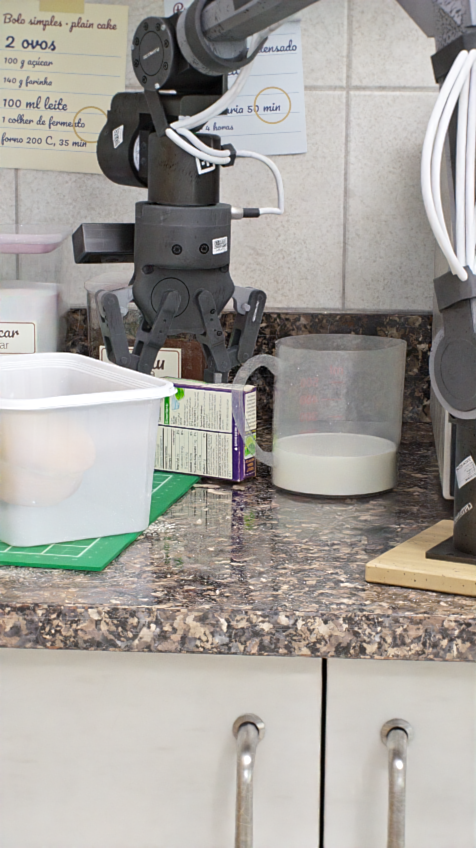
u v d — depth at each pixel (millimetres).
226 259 1441
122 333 1437
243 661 1165
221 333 1461
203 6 1380
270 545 1266
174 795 1185
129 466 1264
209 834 1188
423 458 1554
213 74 1394
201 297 1447
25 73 1681
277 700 1168
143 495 1302
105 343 1455
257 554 1242
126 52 1673
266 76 1666
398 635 1113
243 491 1427
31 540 1239
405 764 1136
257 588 1161
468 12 1140
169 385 1266
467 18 1142
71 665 1174
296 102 1668
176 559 1228
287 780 1177
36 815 1194
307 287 1700
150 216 1420
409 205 1680
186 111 1408
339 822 1180
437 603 1132
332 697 1165
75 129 1687
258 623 1118
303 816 1181
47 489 1235
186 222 1413
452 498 1332
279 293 1703
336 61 1660
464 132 1132
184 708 1173
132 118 1458
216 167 1429
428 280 1691
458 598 1143
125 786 1186
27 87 1683
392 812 1131
